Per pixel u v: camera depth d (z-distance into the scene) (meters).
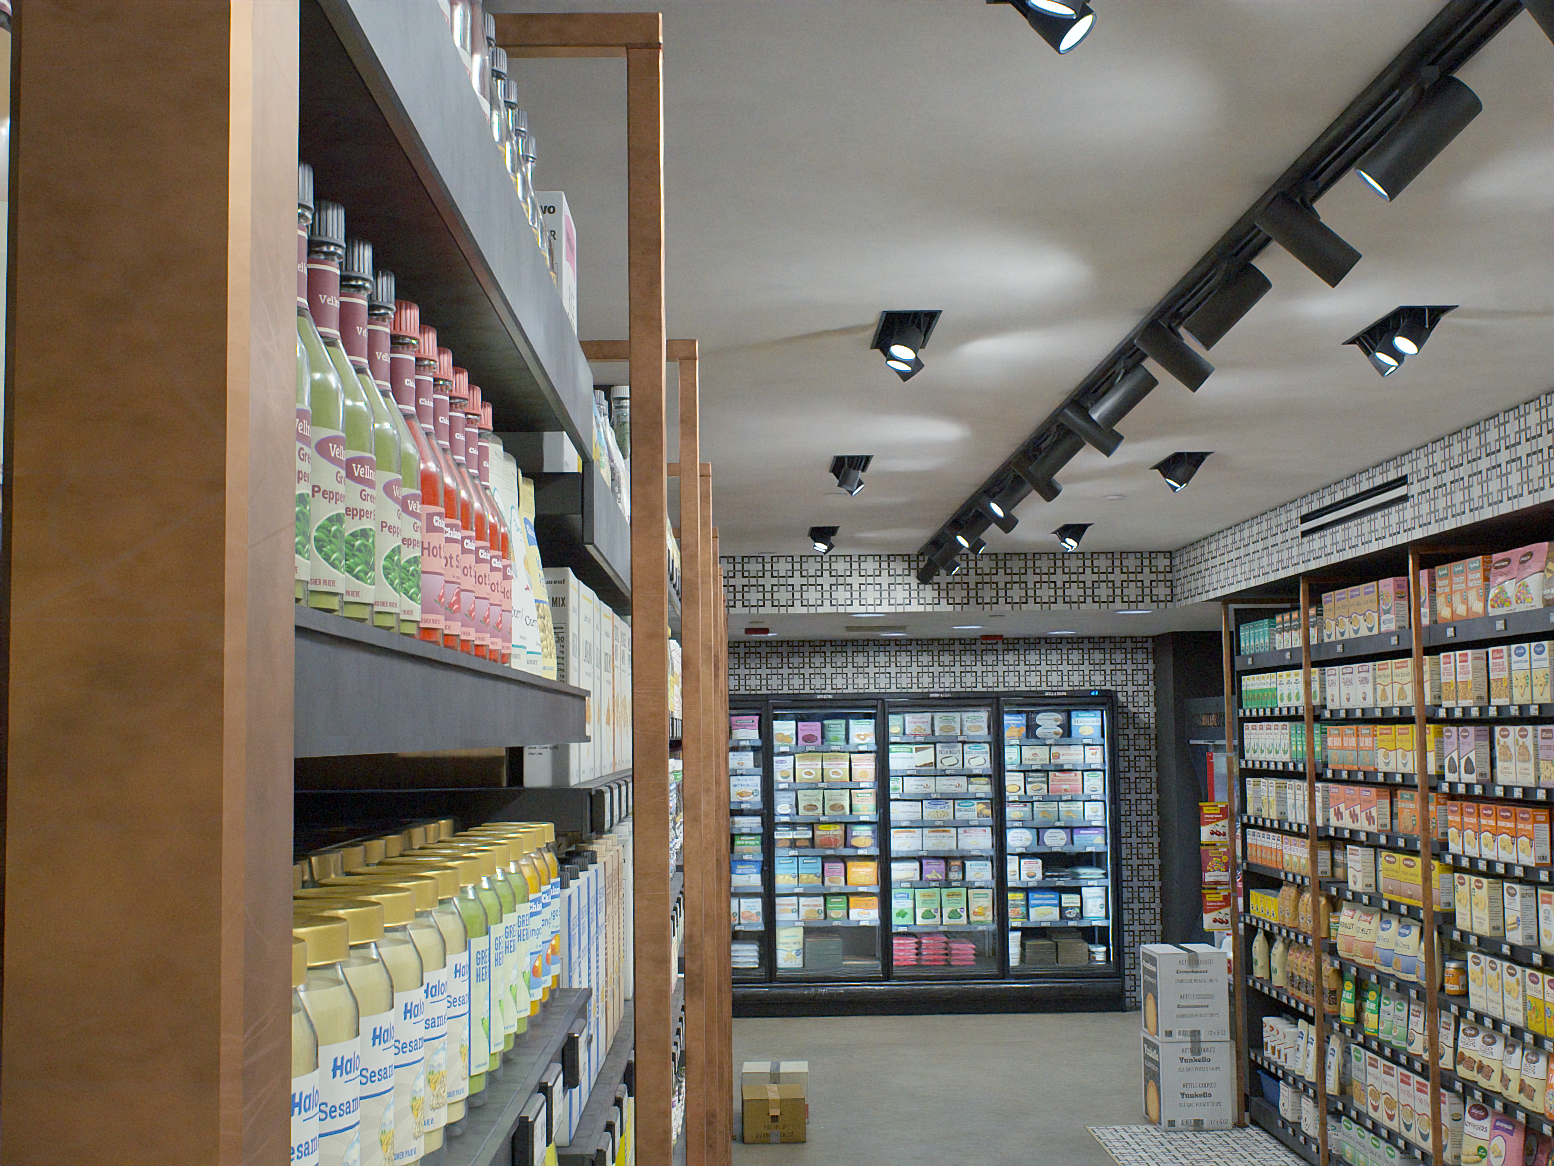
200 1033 0.218
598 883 1.863
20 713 0.220
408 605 0.822
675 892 3.541
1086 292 4.057
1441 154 3.110
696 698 2.800
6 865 0.219
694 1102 2.754
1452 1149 6.663
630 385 1.530
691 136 2.965
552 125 2.903
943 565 8.609
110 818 0.219
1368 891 7.573
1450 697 6.609
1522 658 6.000
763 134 2.960
